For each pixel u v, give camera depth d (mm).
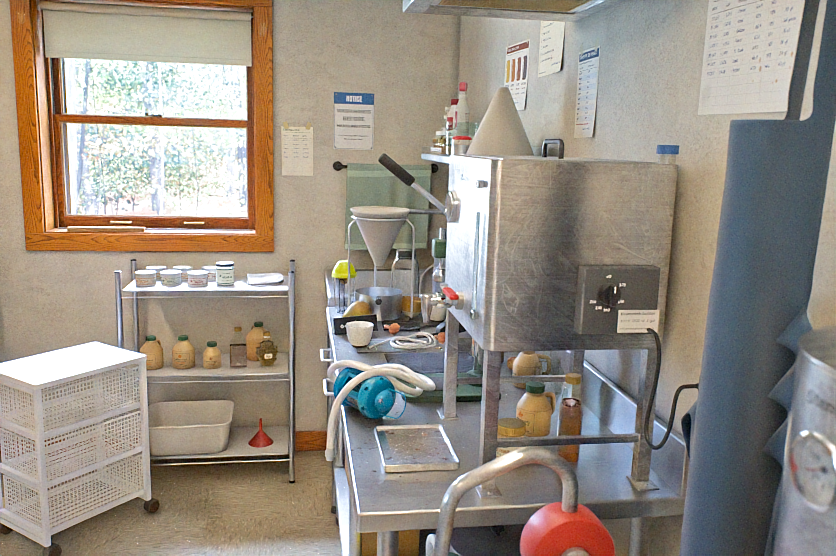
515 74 2476
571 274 1302
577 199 1279
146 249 3288
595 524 1023
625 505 1339
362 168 3307
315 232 3410
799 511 571
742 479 949
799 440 548
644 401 1373
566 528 1016
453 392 1691
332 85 3305
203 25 3251
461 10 1823
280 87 3272
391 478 1395
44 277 3260
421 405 1785
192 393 3455
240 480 3257
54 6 3113
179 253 3332
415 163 3425
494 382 1320
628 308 1293
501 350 1308
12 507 2713
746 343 920
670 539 1437
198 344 3418
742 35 1203
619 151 1668
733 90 1227
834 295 996
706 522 962
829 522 534
